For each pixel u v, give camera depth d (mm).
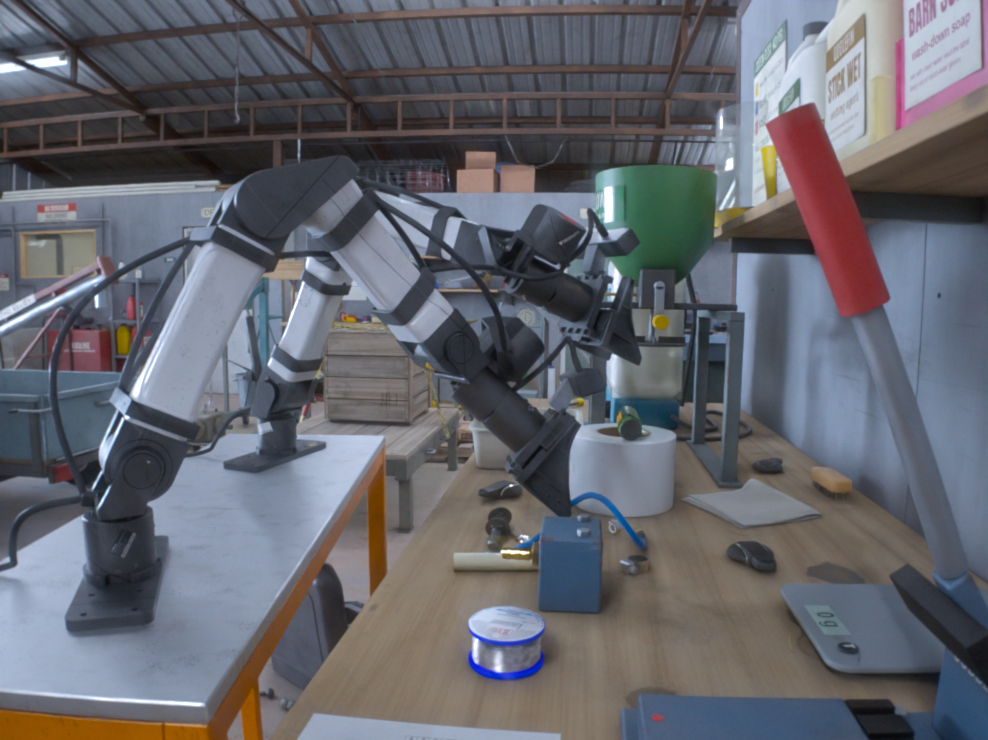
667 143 8814
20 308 5811
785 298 1526
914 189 709
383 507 1303
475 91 7748
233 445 1201
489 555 747
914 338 904
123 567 579
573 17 6328
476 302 8196
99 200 8122
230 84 7499
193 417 608
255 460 1054
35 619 520
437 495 4171
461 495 1042
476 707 490
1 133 8716
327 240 679
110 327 8283
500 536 827
